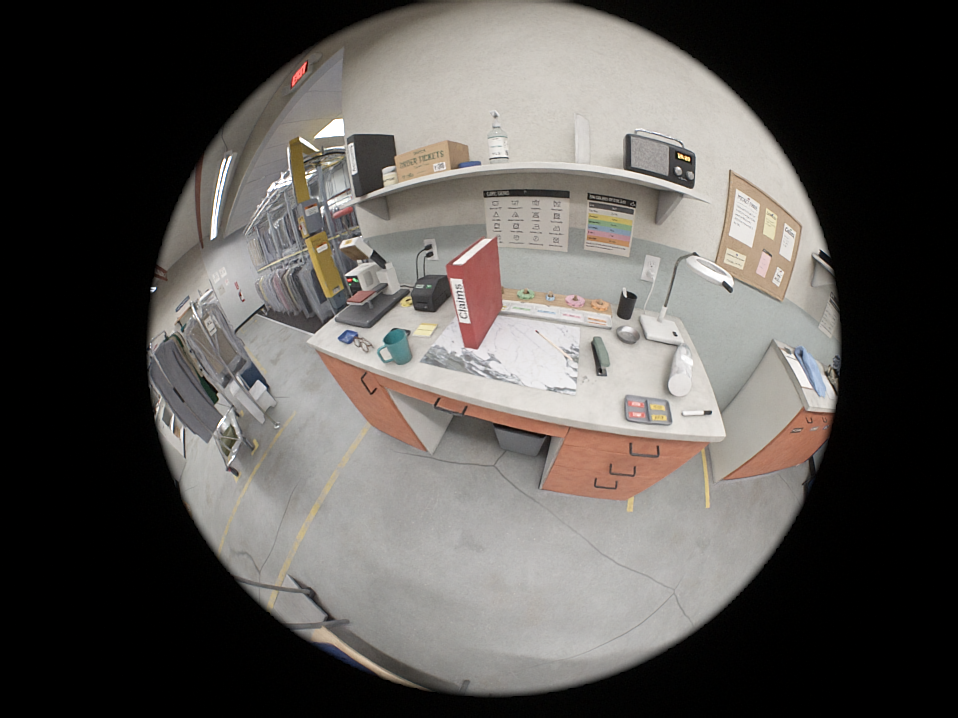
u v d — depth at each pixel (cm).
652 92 26.4
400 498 108.6
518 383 61.2
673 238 62.9
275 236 268.2
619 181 59.0
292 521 77.5
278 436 132.2
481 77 42.8
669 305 80.7
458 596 62.6
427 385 63.5
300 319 312.3
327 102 74.3
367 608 45.6
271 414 150.7
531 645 34.3
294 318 321.4
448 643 35.7
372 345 80.1
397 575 69.0
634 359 64.4
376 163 65.9
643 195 58.3
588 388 57.9
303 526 77.9
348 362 77.4
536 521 96.7
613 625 34.0
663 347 67.2
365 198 70.5
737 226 42.3
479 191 80.0
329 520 87.9
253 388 146.6
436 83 46.3
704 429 40.3
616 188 61.3
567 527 91.2
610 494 86.6
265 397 147.6
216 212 103.4
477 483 117.5
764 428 50.6
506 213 83.1
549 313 87.2
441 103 54.0
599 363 64.0
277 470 106.1
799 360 34.7
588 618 43.2
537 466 123.3
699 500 77.1
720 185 37.5
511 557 81.3
